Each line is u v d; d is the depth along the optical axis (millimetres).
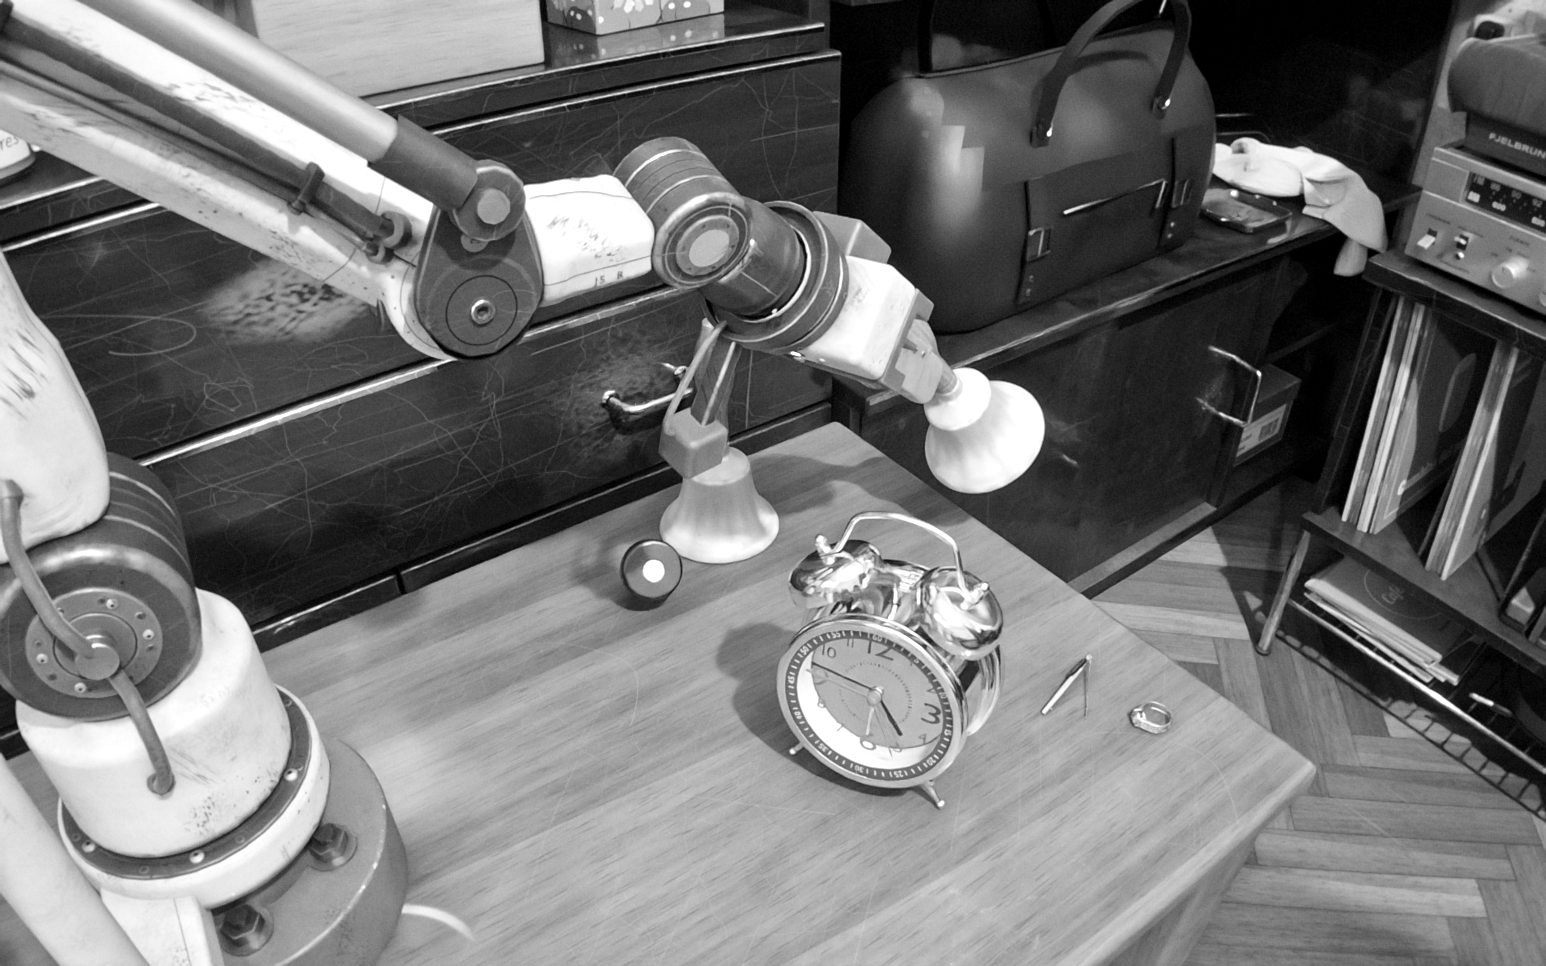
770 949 490
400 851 508
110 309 560
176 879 397
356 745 586
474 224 335
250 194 319
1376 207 1283
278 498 685
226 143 301
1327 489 1272
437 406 725
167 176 303
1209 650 1441
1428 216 1039
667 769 577
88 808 381
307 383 659
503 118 648
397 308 368
